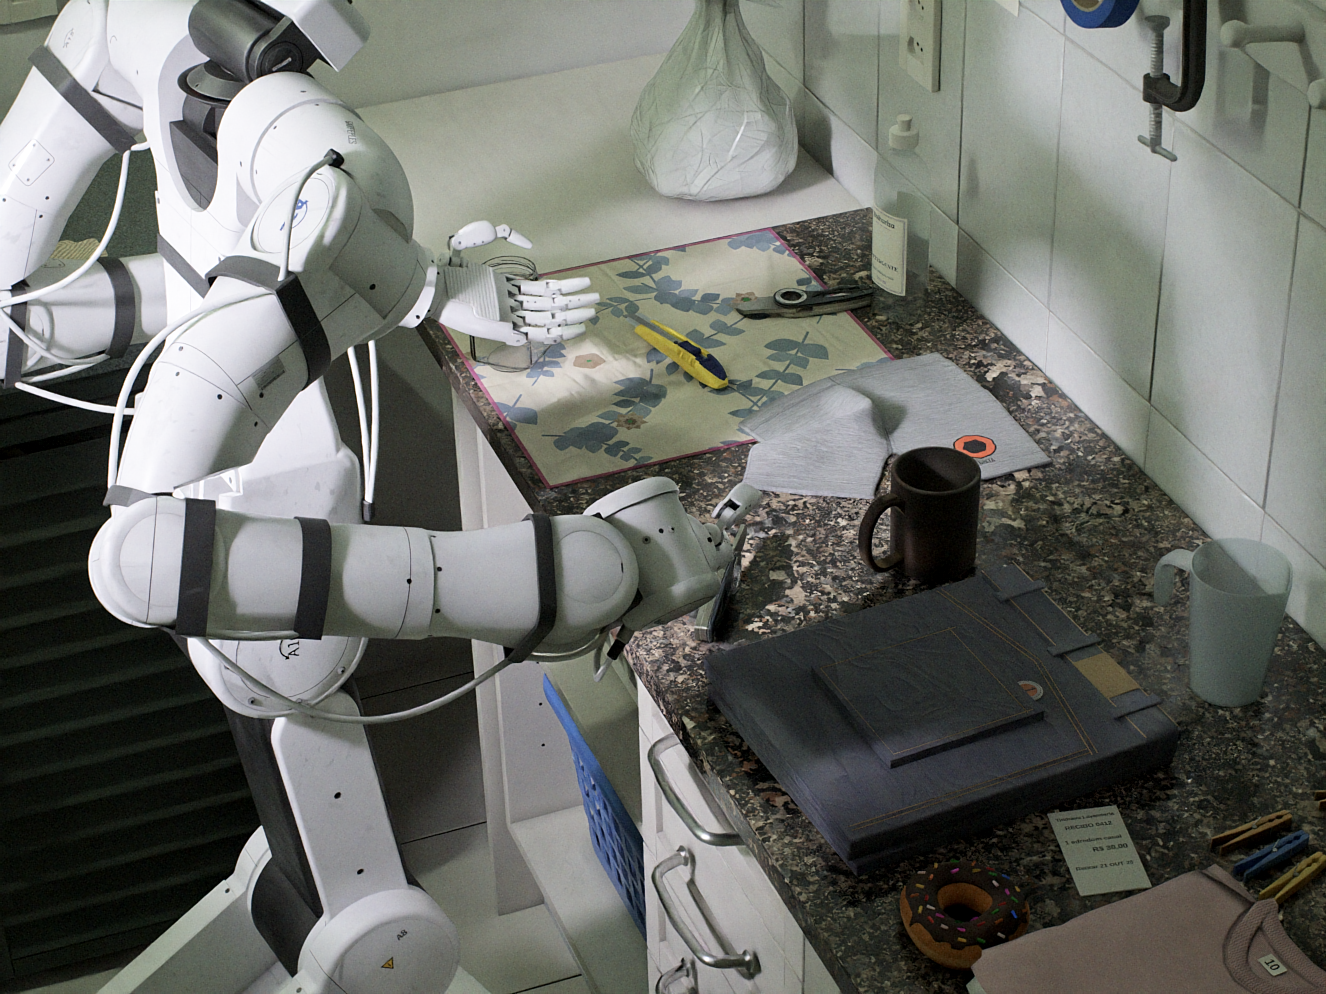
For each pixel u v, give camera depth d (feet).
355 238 5.829
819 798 6.561
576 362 8.710
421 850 11.116
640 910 9.932
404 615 5.829
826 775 6.638
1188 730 6.930
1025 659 7.033
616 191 9.887
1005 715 6.779
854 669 6.972
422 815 11.316
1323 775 6.745
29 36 9.961
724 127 9.492
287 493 6.790
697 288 9.130
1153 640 7.284
